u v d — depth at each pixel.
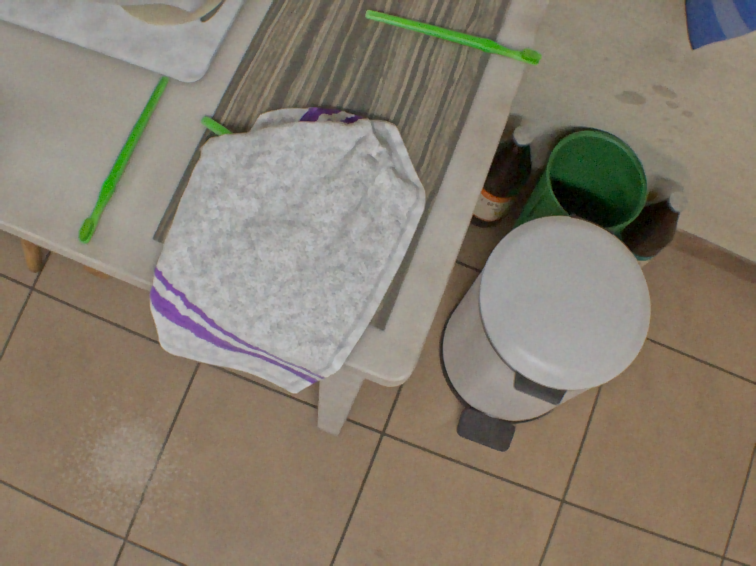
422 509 1.508
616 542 1.517
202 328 0.791
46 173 0.816
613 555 1.511
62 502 1.459
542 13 0.907
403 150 0.836
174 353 0.820
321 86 0.858
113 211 0.811
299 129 0.786
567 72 1.302
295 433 1.526
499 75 0.881
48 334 1.534
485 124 0.865
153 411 1.515
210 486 1.489
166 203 0.817
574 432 1.565
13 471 1.464
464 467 1.533
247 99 0.848
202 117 0.843
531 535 1.510
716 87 1.184
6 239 1.573
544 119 1.451
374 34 0.879
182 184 0.820
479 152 0.856
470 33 0.889
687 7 0.971
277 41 0.868
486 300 1.234
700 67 1.159
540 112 1.436
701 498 1.550
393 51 0.875
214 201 0.781
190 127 0.839
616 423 1.575
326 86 0.859
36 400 1.501
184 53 0.848
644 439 1.571
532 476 1.538
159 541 1.457
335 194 0.782
